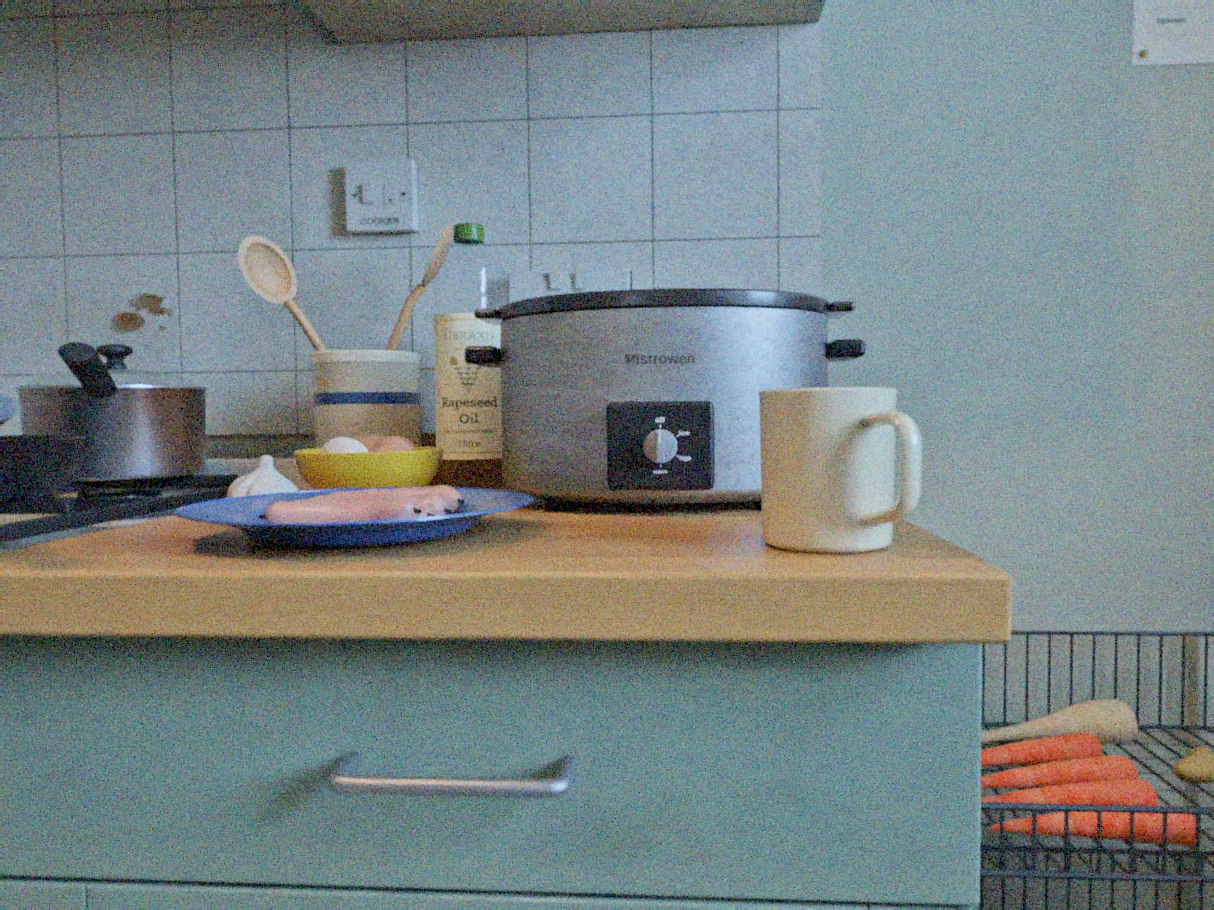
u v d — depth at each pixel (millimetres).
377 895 522
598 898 515
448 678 512
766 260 1050
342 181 1085
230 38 1087
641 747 505
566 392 711
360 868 522
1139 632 1015
